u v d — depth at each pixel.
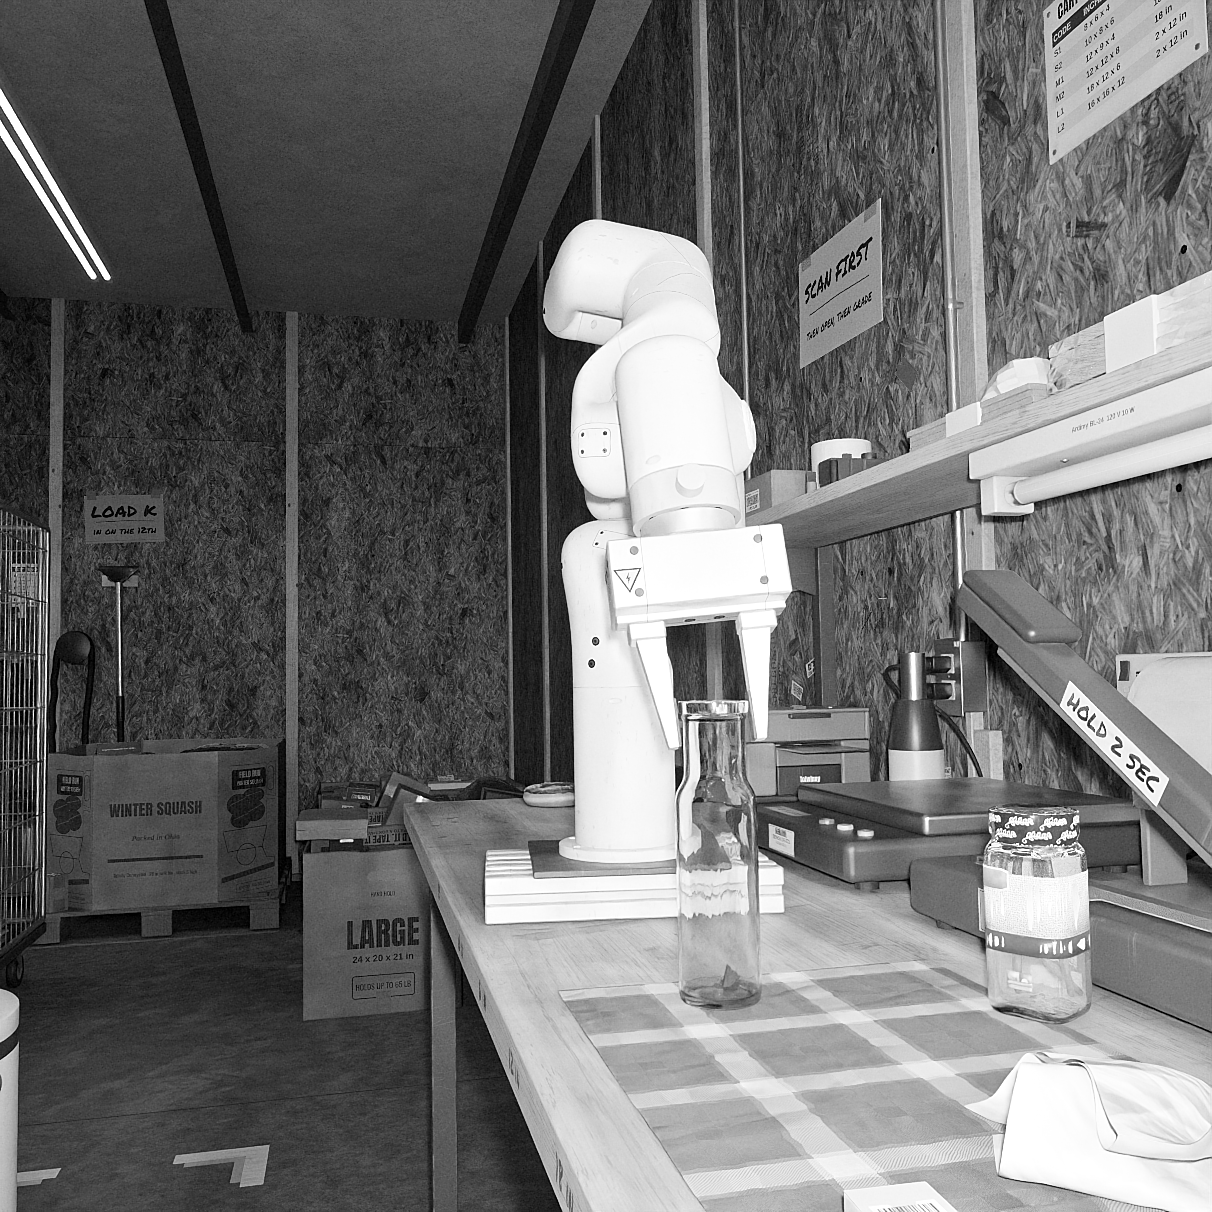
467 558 6.398
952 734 1.737
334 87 3.881
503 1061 0.691
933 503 1.499
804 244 2.289
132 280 5.714
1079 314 1.434
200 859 4.794
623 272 0.998
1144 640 1.320
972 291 1.644
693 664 3.026
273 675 6.108
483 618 6.398
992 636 0.862
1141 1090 0.454
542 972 0.789
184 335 6.111
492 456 6.469
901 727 1.524
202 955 4.450
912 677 1.533
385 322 6.373
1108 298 1.380
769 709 1.777
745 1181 0.458
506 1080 3.019
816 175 2.229
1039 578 1.519
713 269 2.852
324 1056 3.236
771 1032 0.645
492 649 6.399
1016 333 1.569
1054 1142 0.440
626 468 0.765
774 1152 0.485
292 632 6.127
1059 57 1.467
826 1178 0.460
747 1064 0.594
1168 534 1.281
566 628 4.755
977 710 1.604
